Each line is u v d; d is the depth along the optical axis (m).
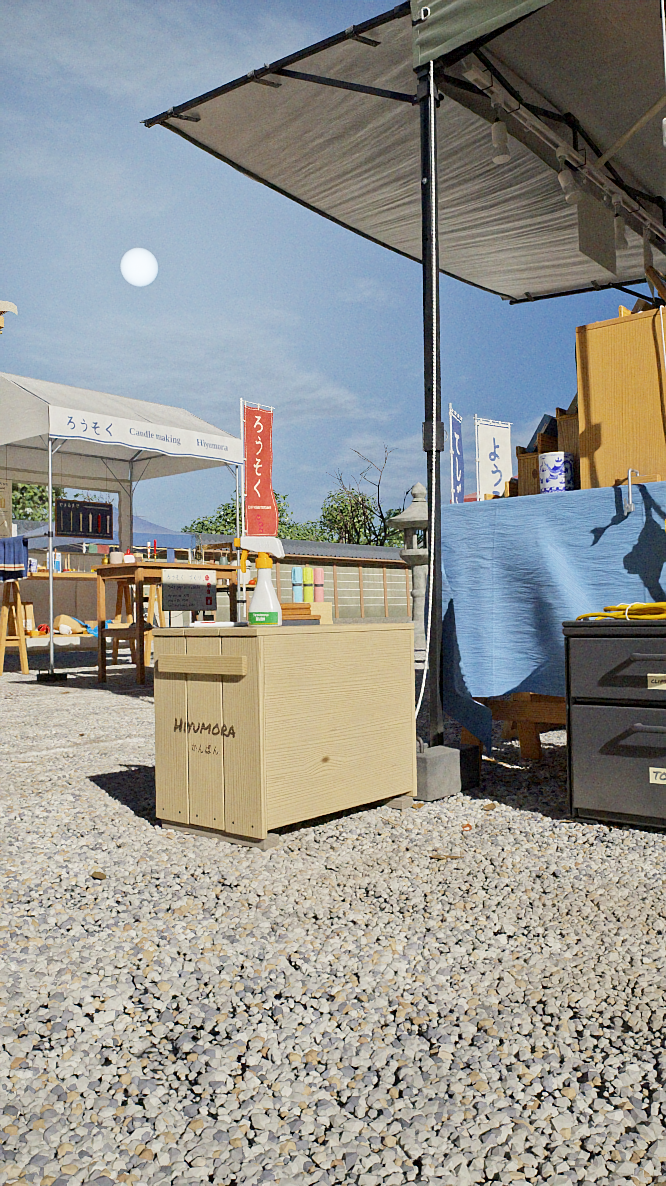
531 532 2.162
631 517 2.023
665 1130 0.718
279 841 1.706
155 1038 0.918
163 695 1.803
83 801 2.097
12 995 1.001
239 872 1.490
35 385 6.920
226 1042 0.894
